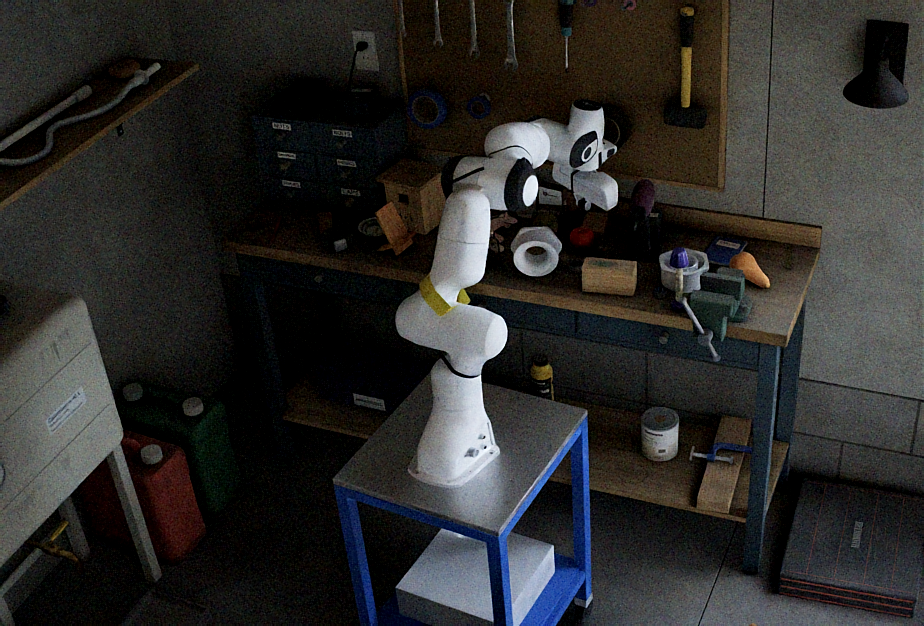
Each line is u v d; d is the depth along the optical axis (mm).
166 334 4045
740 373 3613
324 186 3594
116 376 3837
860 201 3161
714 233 3369
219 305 4305
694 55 3104
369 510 3817
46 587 3632
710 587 3437
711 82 3126
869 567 3328
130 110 3270
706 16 3032
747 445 3620
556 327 3267
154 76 3451
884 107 2767
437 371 2764
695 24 3056
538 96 3357
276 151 3594
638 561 3546
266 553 3693
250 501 3892
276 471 4003
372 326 4114
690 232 3383
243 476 3994
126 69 3444
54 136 3173
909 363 3364
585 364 3834
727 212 3339
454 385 2745
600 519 3702
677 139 3257
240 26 3659
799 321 3372
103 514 3687
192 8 3693
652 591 3445
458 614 3032
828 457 3649
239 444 4131
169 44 3785
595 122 3038
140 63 3546
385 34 3472
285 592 3554
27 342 2933
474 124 3491
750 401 3654
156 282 3947
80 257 3583
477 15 3293
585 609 3339
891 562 3335
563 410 2984
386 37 3476
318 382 3935
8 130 3216
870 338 3373
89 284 3642
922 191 3072
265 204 3711
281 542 3728
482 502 2740
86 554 3727
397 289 3421
